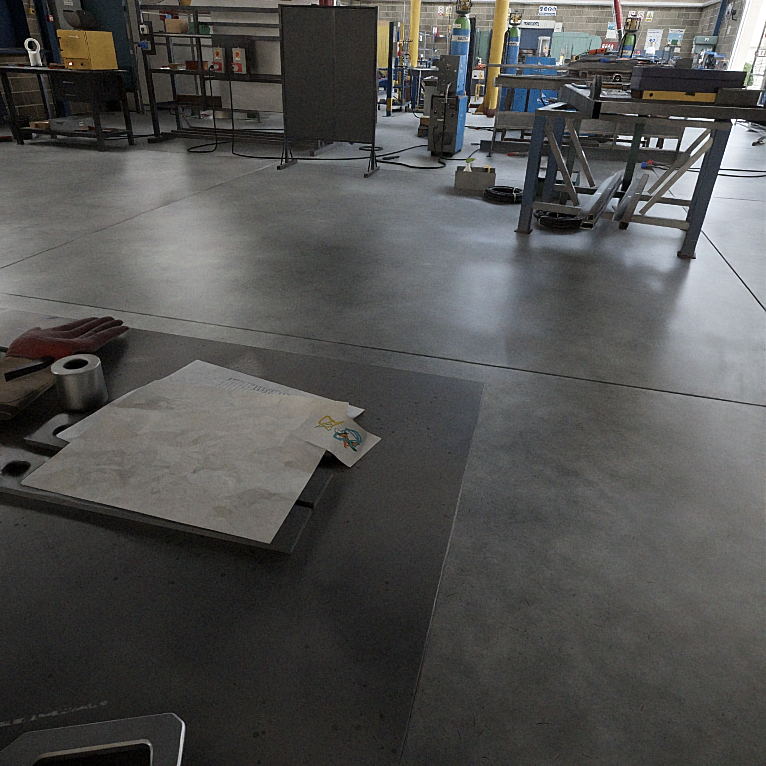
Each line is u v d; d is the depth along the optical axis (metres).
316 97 6.186
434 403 0.841
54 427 0.744
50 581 0.544
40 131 7.168
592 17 20.976
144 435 0.732
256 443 0.724
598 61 7.462
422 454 0.734
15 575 0.549
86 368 0.776
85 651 0.483
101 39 6.748
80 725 0.418
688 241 4.057
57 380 0.769
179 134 7.801
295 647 0.493
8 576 0.547
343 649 0.493
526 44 20.950
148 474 0.668
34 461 0.683
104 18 10.054
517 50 10.188
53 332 0.923
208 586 0.545
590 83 4.911
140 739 0.411
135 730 0.416
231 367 0.913
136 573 0.556
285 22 5.921
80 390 0.775
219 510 0.620
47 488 0.643
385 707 0.451
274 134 8.035
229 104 7.721
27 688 0.454
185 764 0.411
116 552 0.577
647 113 3.537
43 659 0.476
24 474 0.663
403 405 0.833
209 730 0.431
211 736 0.428
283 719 0.440
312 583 0.552
